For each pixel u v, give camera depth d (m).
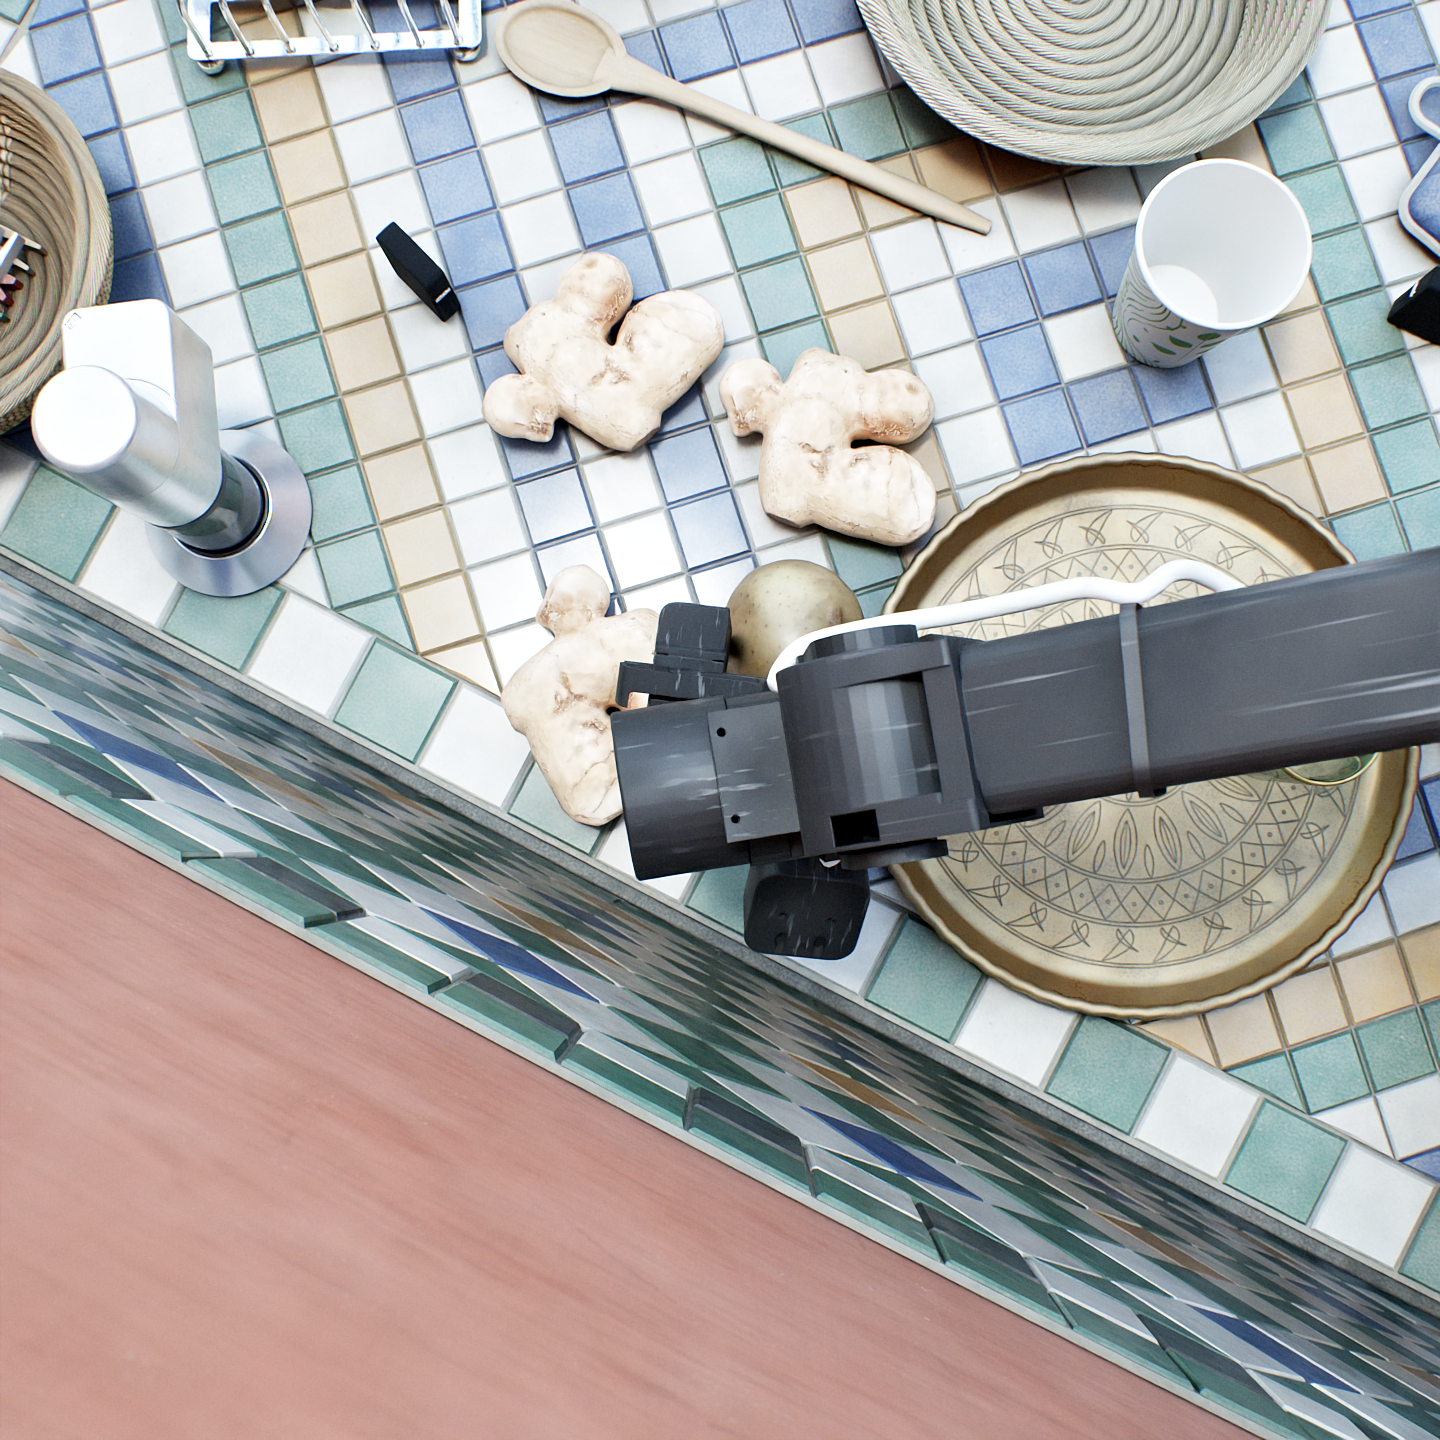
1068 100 0.852
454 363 0.859
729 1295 0.413
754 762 0.574
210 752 0.972
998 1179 0.880
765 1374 0.363
